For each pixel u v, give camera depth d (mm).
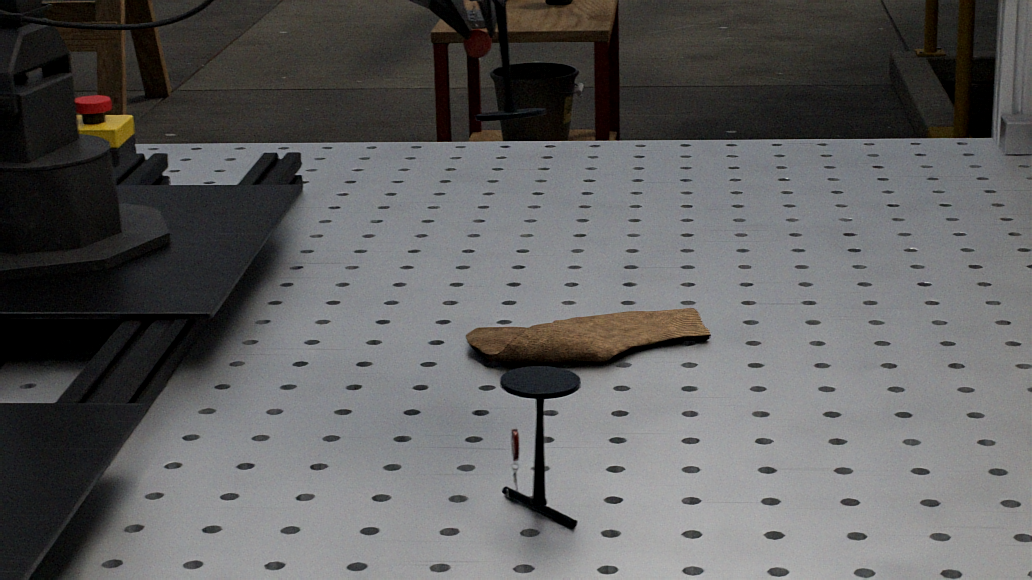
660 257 1739
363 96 6335
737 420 1363
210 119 6072
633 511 1222
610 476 1276
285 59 6972
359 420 1383
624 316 1555
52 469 1194
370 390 1439
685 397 1408
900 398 1395
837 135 5645
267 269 1737
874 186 1950
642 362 1481
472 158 2106
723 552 1163
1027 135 2046
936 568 1135
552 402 1406
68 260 1588
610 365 1476
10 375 1491
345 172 2063
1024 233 1779
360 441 1345
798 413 1373
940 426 1342
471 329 1565
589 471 1285
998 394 1397
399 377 1464
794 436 1332
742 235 1806
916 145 2107
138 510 1244
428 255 1764
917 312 1575
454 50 7047
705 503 1231
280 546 1188
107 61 5915
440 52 4559
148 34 6279
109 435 1245
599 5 4826
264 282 1700
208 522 1224
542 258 1746
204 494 1266
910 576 1126
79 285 1552
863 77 6406
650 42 7091
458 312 1607
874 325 1548
